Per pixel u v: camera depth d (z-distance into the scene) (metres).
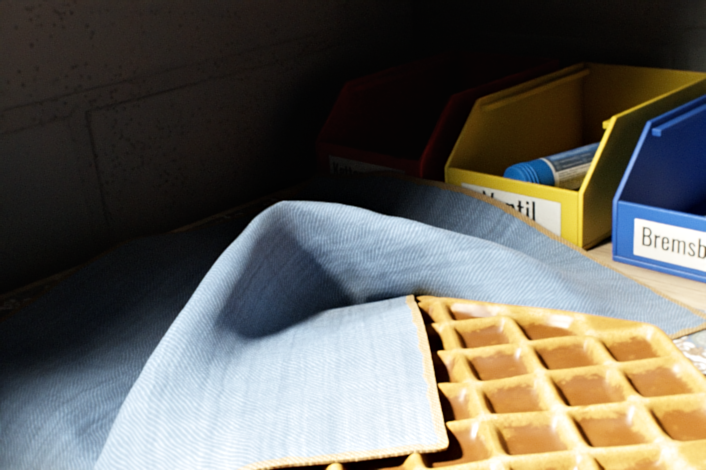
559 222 0.584
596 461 0.327
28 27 0.603
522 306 0.437
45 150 0.629
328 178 0.712
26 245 0.633
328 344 0.410
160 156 0.693
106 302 0.550
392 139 0.777
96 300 0.553
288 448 0.342
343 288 0.513
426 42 0.852
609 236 0.600
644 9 0.698
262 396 0.378
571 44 0.750
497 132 0.665
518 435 0.350
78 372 0.479
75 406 0.440
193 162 0.715
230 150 0.738
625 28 0.715
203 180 0.725
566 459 0.328
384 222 0.477
